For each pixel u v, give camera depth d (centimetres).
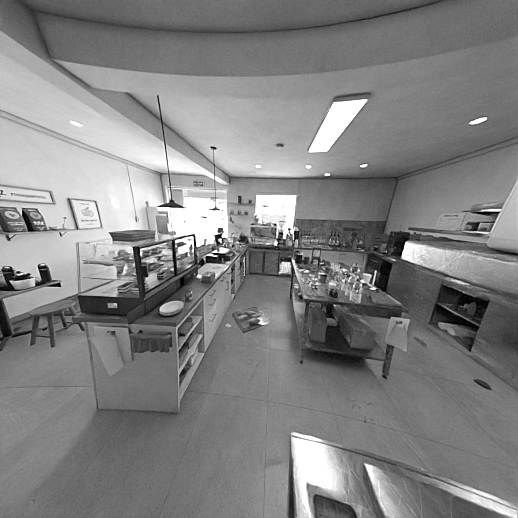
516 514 68.4
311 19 104.9
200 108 183.6
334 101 161.0
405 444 149.8
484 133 246.1
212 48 114.7
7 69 176.7
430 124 212.4
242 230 538.6
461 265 12.9
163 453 135.9
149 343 136.0
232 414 156.1
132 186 431.6
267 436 144.1
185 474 127.2
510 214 12.5
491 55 111.9
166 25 113.2
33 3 118.5
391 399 178.9
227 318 282.6
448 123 213.5
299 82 118.6
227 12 103.6
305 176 460.0
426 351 243.7
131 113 177.6
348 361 214.6
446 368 221.9
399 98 165.8
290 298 355.8
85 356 214.1
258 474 127.3
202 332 196.5
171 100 176.3
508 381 214.5
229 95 132.8
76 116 236.5
